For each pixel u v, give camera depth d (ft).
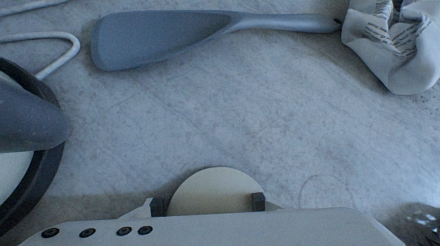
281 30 0.859
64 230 0.417
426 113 0.802
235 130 0.727
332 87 0.803
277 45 0.837
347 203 0.687
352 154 0.734
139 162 0.674
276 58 0.820
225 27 0.728
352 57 0.848
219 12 0.746
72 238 0.393
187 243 0.367
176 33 0.790
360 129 0.763
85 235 0.398
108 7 0.828
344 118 0.771
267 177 0.691
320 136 0.744
